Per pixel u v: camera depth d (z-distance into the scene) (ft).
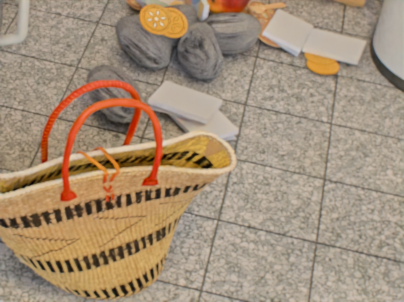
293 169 7.439
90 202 6.112
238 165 7.418
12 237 6.078
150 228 6.346
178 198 6.360
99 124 7.636
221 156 6.450
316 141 7.714
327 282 6.594
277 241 6.850
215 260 6.665
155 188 6.239
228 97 8.038
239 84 8.184
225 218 6.978
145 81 8.101
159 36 8.067
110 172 6.094
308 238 6.897
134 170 6.131
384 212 7.163
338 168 7.492
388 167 7.550
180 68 8.279
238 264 6.654
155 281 6.476
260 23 8.335
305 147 7.647
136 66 8.245
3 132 7.467
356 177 7.430
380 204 7.225
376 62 8.557
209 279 6.530
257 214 7.037
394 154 7.675
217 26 8.299
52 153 7.337
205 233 6.851
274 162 7.481
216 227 6.918
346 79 8.374
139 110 6.186
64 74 8.077
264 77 8.291
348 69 8.489
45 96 7.838
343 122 7.927
